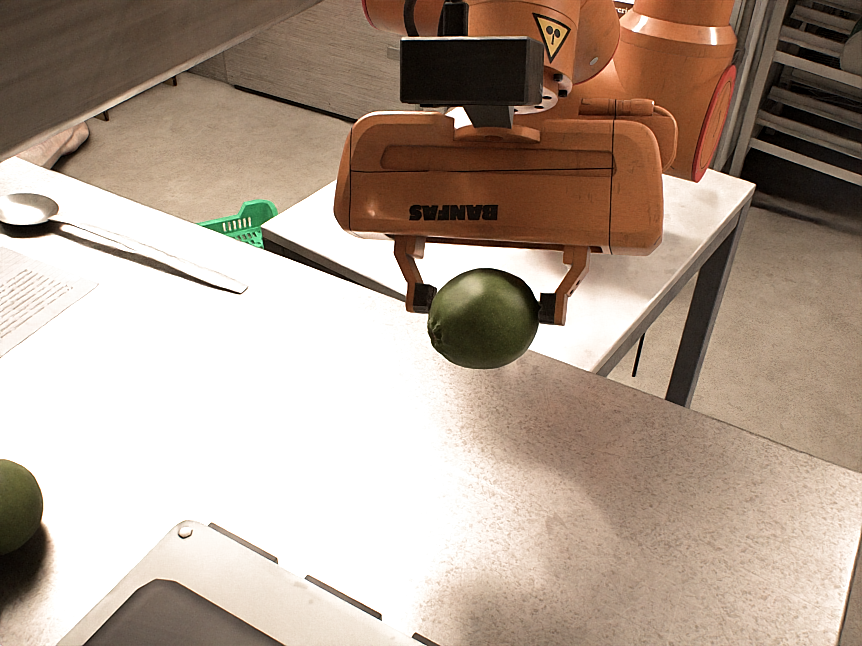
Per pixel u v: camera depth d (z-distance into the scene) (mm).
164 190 2692
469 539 610
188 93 3238
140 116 3085
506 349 492
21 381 729
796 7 2587
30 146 105
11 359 750
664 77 786
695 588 582
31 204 938
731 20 2239
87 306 809
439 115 506
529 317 496
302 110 3140
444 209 509
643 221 478
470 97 418
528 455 672
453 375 742
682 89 790
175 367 745
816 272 2401
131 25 109
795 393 2022
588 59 625
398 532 614
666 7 772
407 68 424
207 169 2798
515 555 600
